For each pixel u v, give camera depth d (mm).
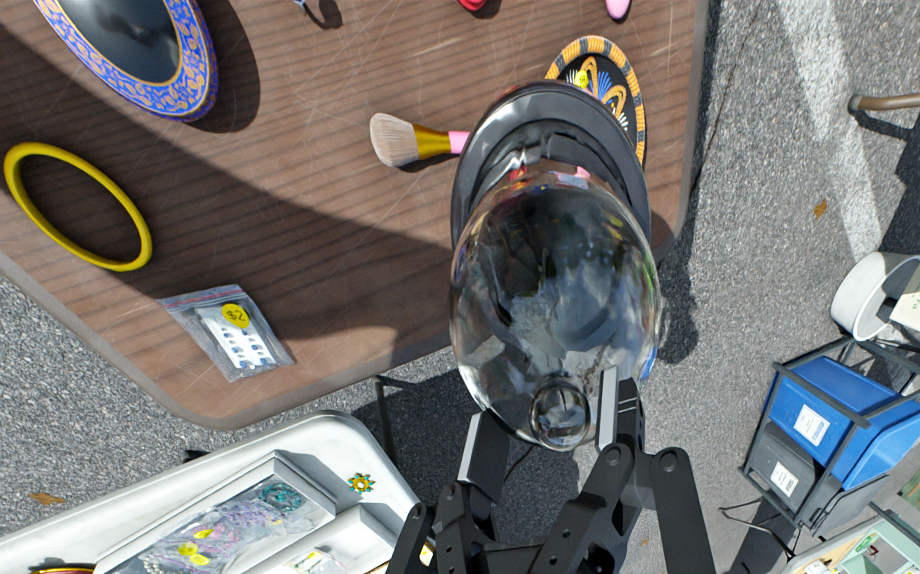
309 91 306
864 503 1909
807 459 1916
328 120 321
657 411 1702
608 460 111
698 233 1190
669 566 92
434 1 299
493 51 330
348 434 527
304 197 348
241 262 362
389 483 613
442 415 1294
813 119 1083
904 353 2166
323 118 319
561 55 333
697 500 95
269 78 295
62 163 286
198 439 1051
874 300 1514
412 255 410
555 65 336
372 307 430
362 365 470
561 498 1881
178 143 300
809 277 1493
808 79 1007
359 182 355
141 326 367
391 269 412
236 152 314
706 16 367
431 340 481
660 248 511
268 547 578
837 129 1129
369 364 472
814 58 979
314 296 402
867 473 1726
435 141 342
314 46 292
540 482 1735
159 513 502
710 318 1446
